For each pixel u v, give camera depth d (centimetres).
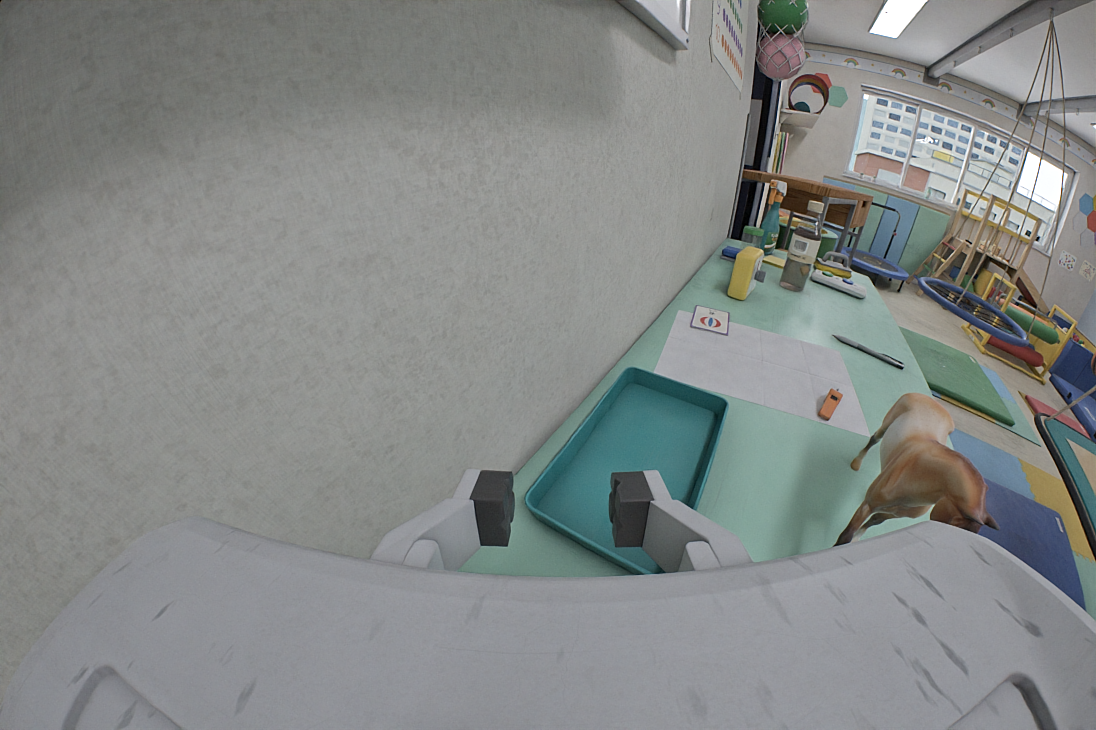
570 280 27.1
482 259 18.1
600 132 22.6
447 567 7.4
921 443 14.8
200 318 7.6
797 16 44.4
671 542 7.4
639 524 8.3
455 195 14.9
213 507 9.2
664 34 23.0
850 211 118.0
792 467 28.3
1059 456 37.7
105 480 5.3
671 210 43.2
